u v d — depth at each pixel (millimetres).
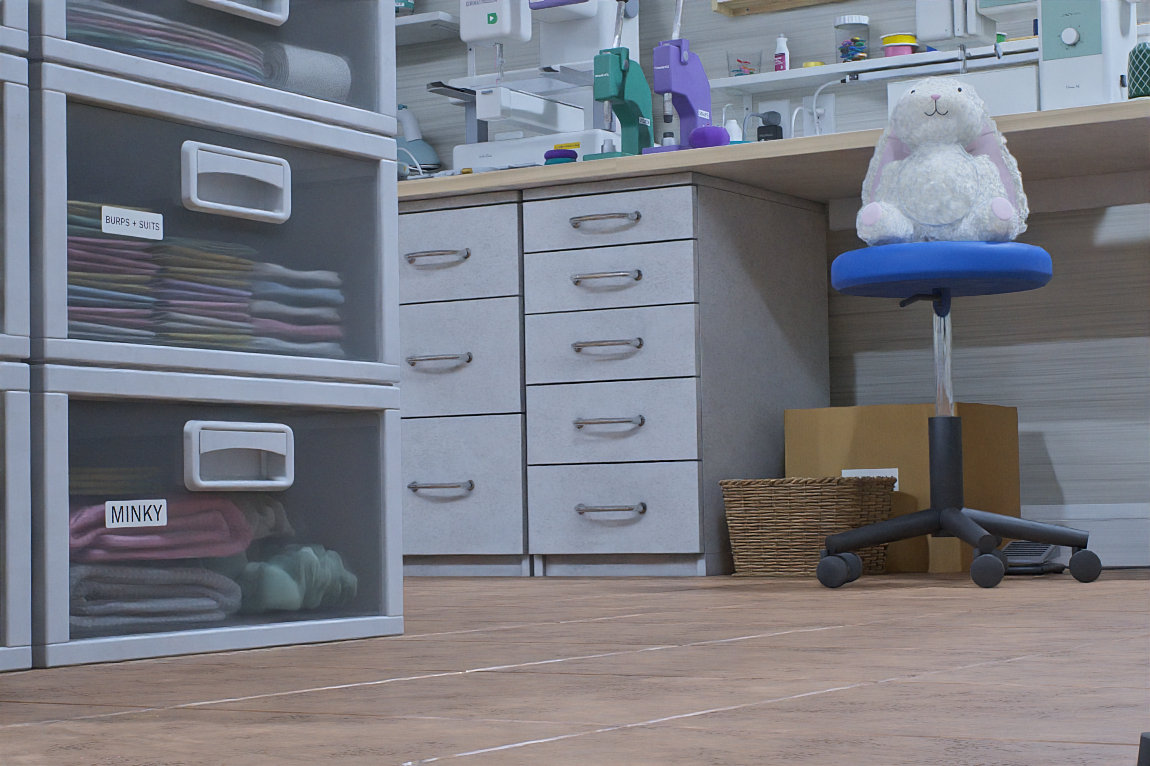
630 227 4165
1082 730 1191
